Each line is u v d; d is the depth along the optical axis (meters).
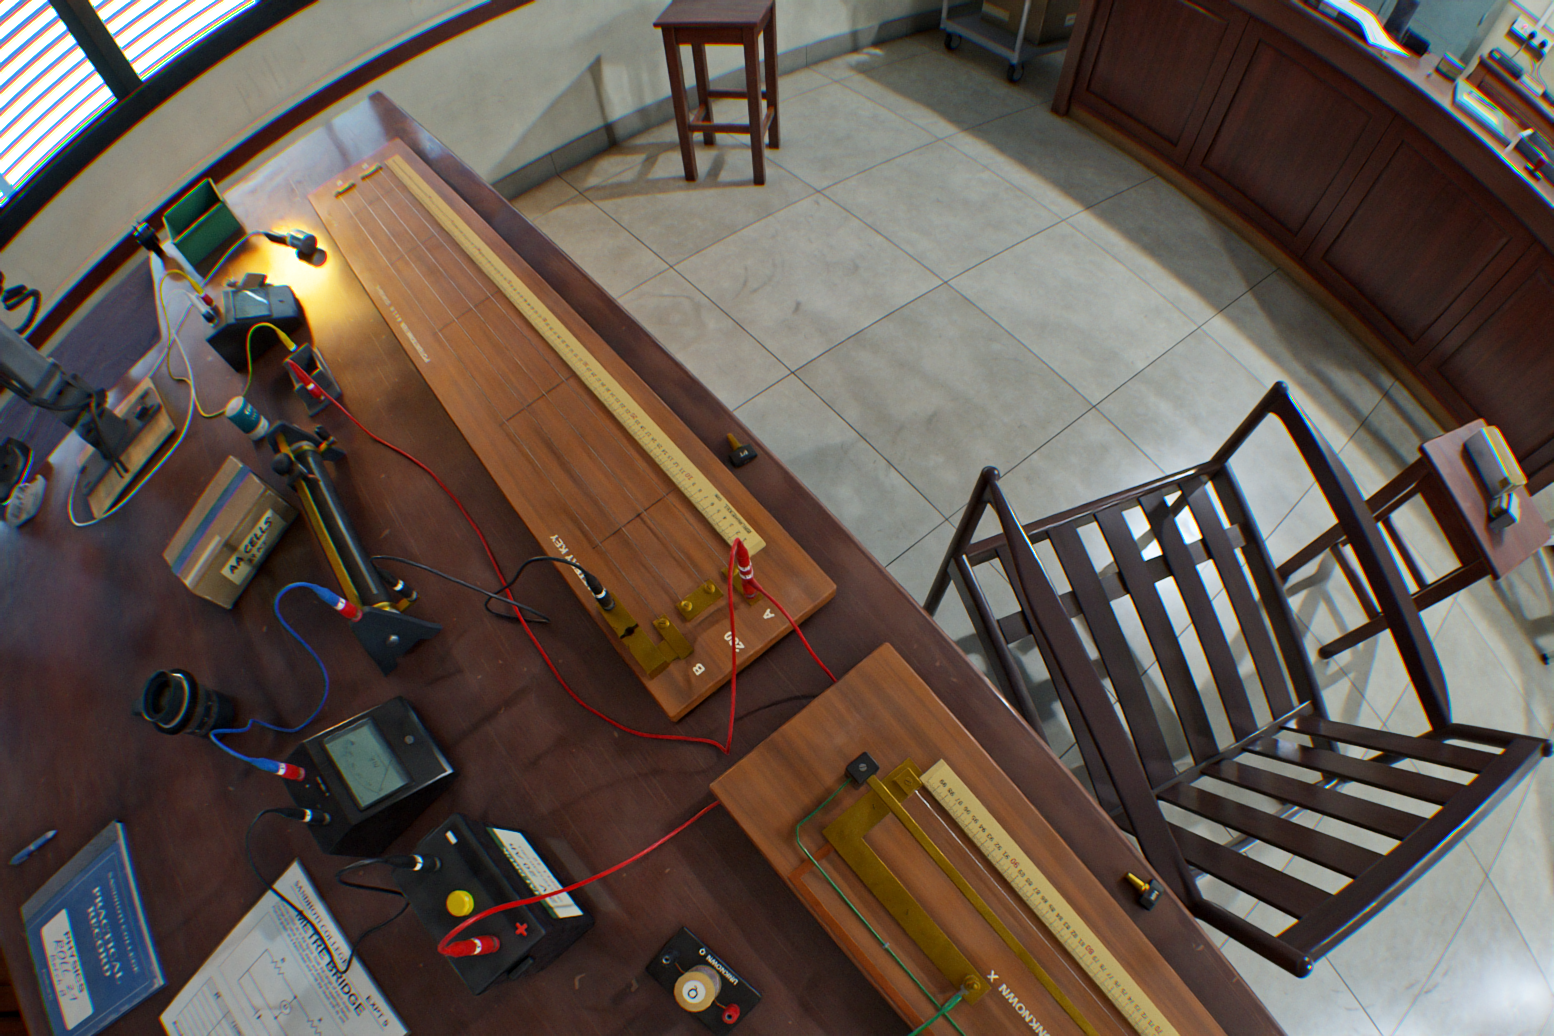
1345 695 1.545
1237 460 1.738
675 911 0.573
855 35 2.276
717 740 0.615
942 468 1.710
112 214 1.066
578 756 0.610
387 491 0.692
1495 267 1.285
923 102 2.220
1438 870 1.407
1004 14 2.152
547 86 1.764
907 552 1.643
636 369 0.732
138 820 0.582
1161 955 0.559
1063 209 2.029
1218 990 0.548
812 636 0.642
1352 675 1.560
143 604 0.658
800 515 0.677
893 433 1.740
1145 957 0.529
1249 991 0.547
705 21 1.450
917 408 1.763
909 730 0.585
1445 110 1.077
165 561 0.674
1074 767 1.500
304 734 0.614
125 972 0.520
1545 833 1.419
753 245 1.948
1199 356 1.846
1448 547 1.680
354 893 0.571
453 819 0.462
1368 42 1.156
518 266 0.747
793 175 2.058
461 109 1.641
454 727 0.617
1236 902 1.407
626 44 1.794
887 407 1.763
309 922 0.474
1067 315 1.875
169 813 0.586
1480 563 1.020
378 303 0.740
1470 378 1.595
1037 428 1.750
